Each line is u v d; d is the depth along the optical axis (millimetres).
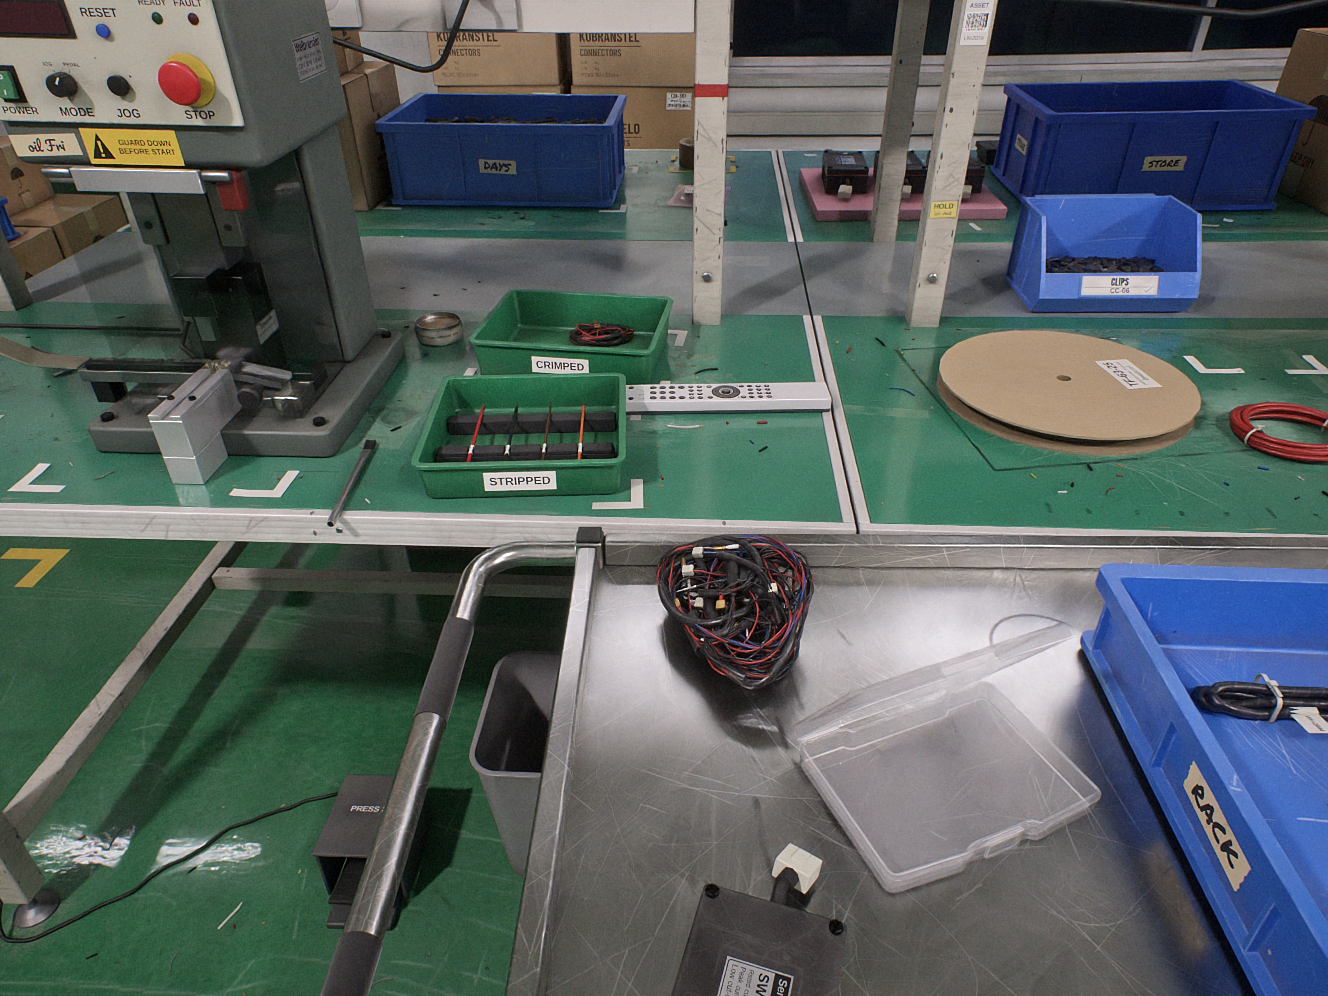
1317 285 1355
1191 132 1592
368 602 2001
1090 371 1076
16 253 2843
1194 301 1251
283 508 888
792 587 720
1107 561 792
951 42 1071
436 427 952
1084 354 1115
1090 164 1628
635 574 796
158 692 1783
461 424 989
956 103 1089
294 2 890
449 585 1795
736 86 3966
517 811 1319
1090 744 635
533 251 1529
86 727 1489
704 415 1040
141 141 827
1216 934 522
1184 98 1820
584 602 725
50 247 2987
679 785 607
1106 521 858
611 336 1187
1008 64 4005
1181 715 563
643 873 553
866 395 1078
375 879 531
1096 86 1815
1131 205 1322
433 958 1333
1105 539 791
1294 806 584
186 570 2104
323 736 1684
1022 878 550
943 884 547
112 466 955
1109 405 1004
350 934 503
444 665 676
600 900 539
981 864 558
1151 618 692
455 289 1383
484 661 1843
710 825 581
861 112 3985
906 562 797
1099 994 494
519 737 1523
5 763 1645
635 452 972
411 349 1198
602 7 1053
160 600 2015
